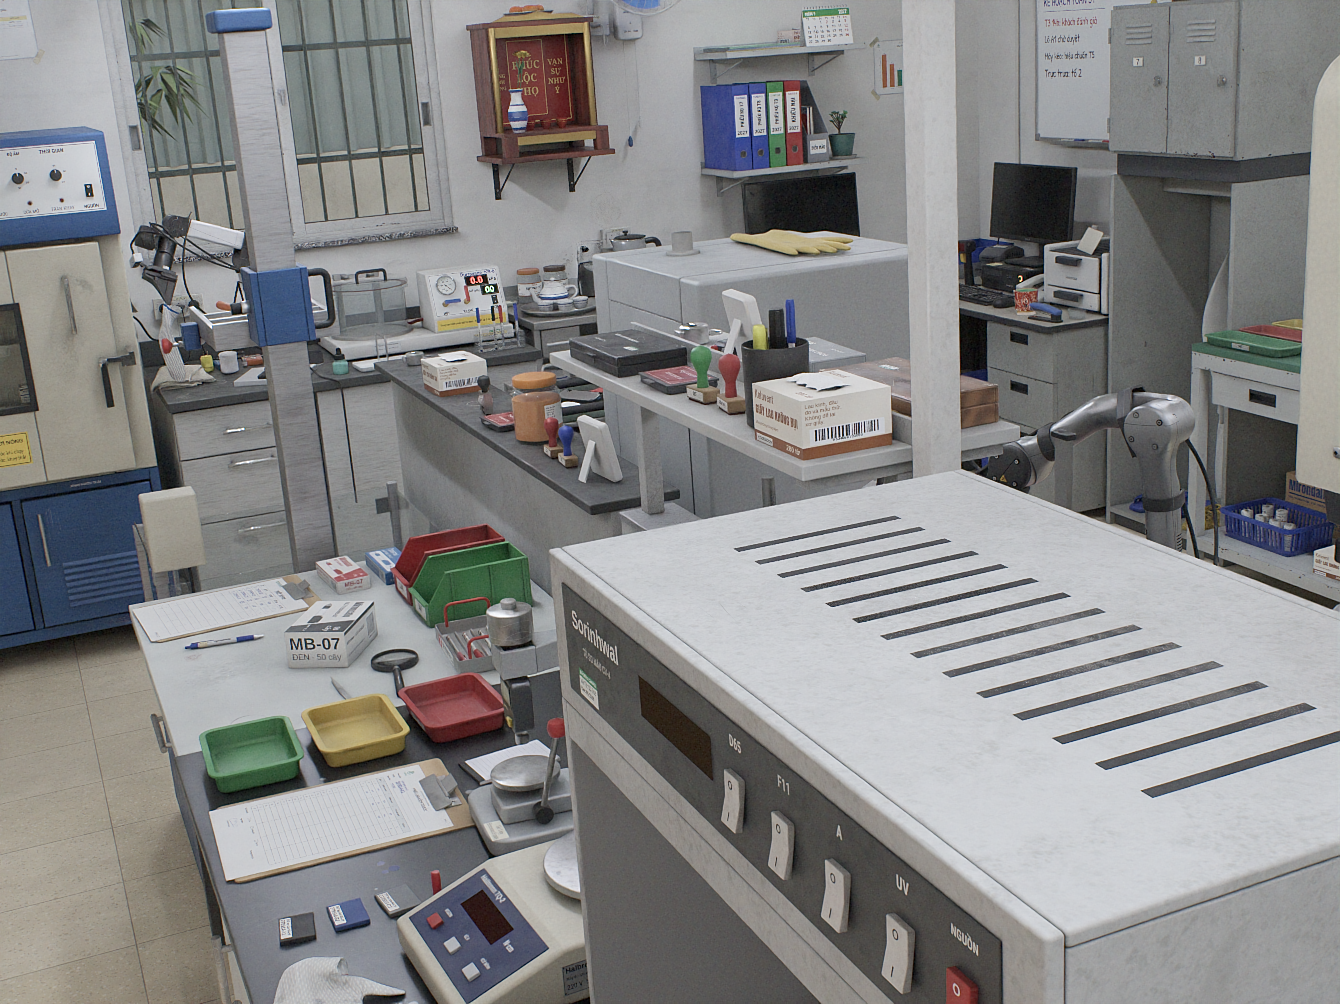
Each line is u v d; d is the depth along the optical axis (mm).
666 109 6133
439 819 2109
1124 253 5420
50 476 4761
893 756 936
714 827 1108
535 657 1991
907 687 1032
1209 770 891
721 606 1201
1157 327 5555
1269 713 957
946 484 1477
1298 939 814
